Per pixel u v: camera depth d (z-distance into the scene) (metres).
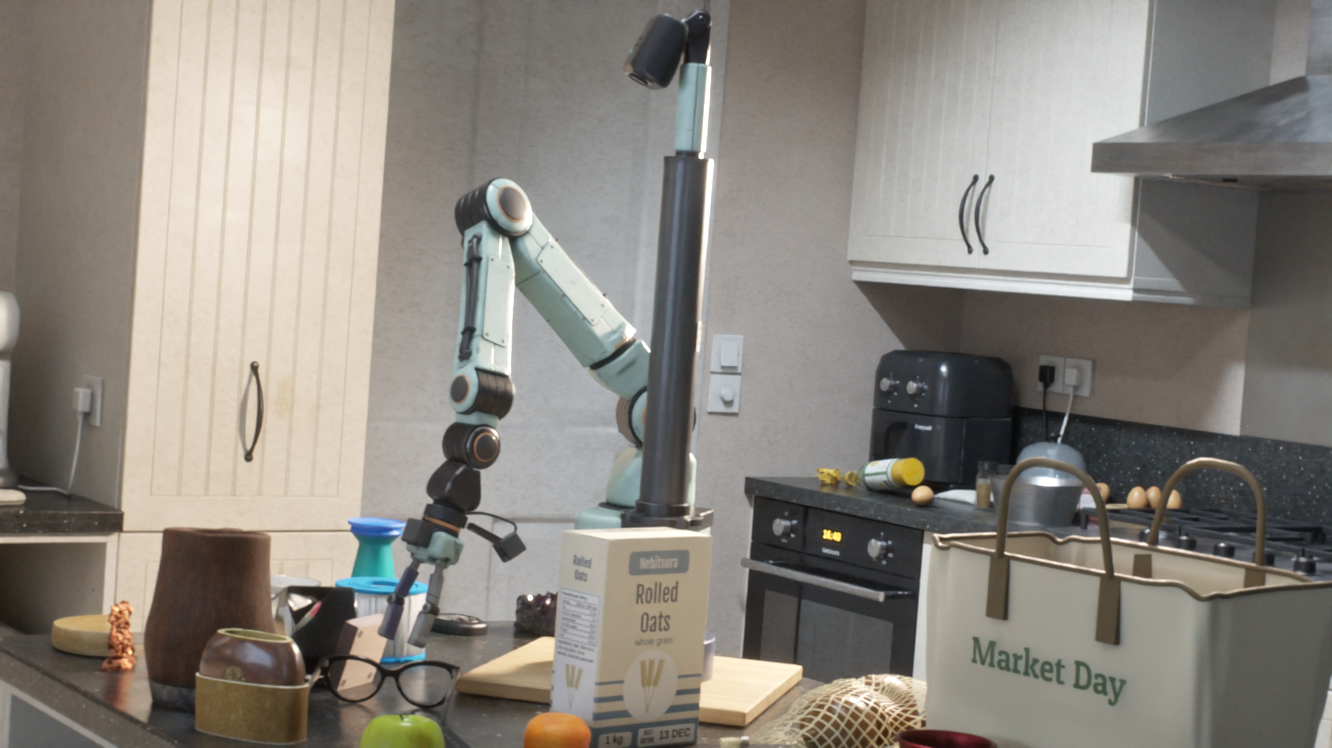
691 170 2.467
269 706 2.194
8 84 4.362
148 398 3.932
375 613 2.655
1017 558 2.086
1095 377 5.338
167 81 3.907
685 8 5.205
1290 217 4.880
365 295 4.144
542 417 5.091
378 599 2.654
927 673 2.194
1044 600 2.065
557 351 5.093
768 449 5.421
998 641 2.110
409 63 4.838
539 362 5.070
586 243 5.113
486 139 4.949
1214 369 5.043
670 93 5.201
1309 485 4.800
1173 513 4.743
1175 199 4.815
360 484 4.167
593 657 2.247
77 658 2.554
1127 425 5.229
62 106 4.217
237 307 4.009
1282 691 2.003
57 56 4.248
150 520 3.951
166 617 2.311
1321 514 4.772
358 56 4.100
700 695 2.335
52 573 4.123
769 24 5.328
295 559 4.108
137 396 3.921
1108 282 4.821
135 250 3.908
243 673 2.204
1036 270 4.969
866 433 5.581
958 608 2.148
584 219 5.105
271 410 4.060
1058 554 2.294
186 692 2.310
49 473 4.206
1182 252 4.839
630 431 2.574
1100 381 5.324
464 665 2.683
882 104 5.413
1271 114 4.421
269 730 2.193
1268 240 4.927
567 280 2.549
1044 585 2.064
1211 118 4.529
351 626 2.466
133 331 3.909
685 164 2.466
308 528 4.117
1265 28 4.925
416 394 4.907
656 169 5.196
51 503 3.926
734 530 5.384
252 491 4.052
